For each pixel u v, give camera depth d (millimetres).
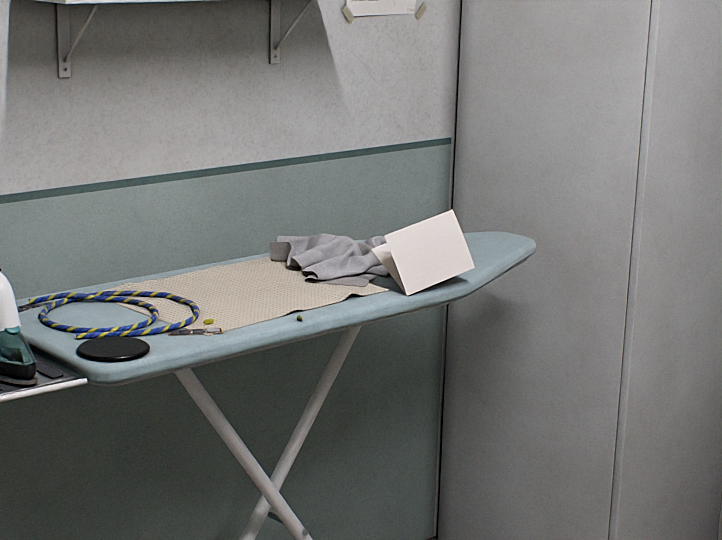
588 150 2617
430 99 2801
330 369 2425
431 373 2978
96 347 1889
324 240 2387
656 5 2458
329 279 2283
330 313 2108
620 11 2515
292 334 2046
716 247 2754
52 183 2228
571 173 2655
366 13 2626
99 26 2229
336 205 2678
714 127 2659
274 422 2681
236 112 2460
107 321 2034
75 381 1834
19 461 2292
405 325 2888
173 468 2527
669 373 2729
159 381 2463
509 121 2750
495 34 2742
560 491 2802
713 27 2586
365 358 2823
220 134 2445
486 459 2943
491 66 2762
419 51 2751
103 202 2303
